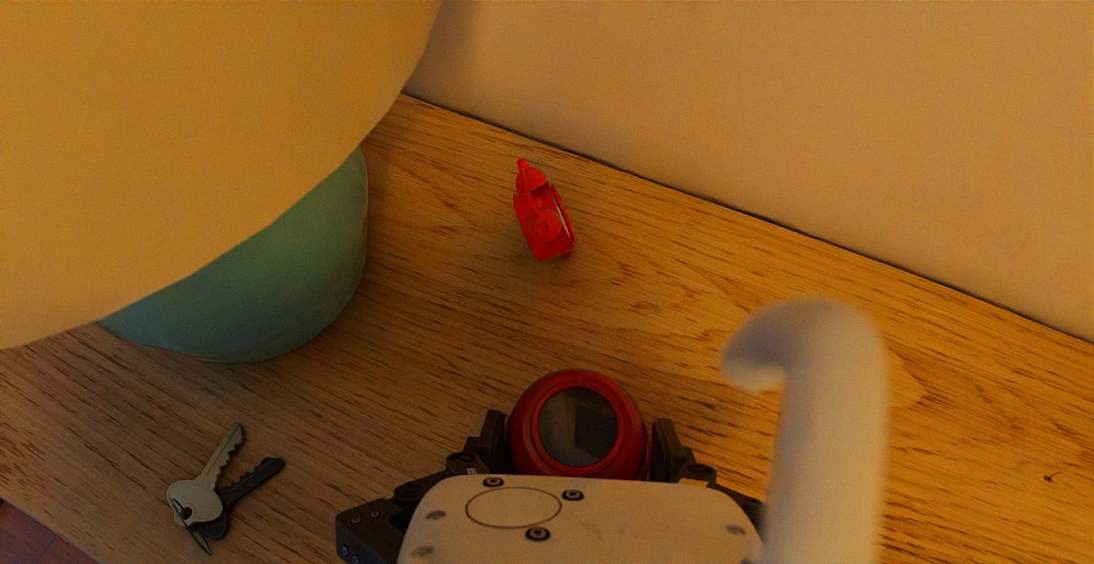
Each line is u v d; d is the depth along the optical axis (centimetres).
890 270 34.9
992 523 28.6
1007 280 34.2
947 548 28.2
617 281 35.1
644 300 34.5
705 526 18.3
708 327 33.7
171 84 12.1
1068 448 30.0
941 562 27.9
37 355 33.9
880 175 32.7
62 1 9.8
